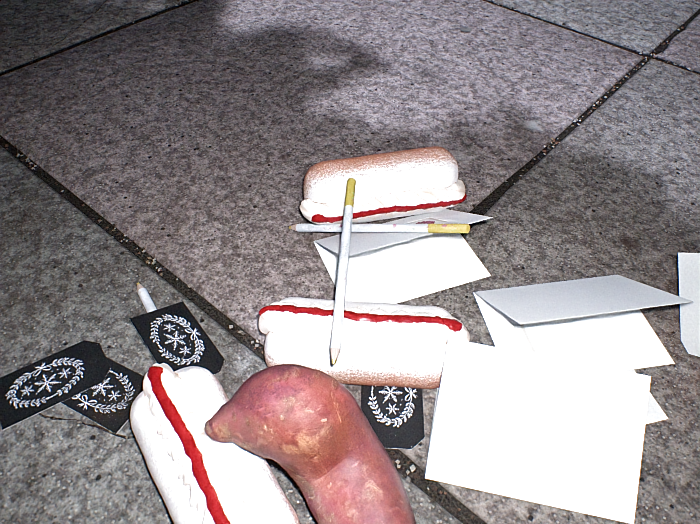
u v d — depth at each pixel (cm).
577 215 64.9
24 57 86.7
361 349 47.1
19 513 42.0
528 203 66.1
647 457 45.7
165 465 40.1
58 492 43.1
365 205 58.6
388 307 49.8
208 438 40.2
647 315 55.4
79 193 66.0
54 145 71.9
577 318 54.7
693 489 44.0
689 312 51.8
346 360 47.1
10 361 50.7
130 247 60.5
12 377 49.4
